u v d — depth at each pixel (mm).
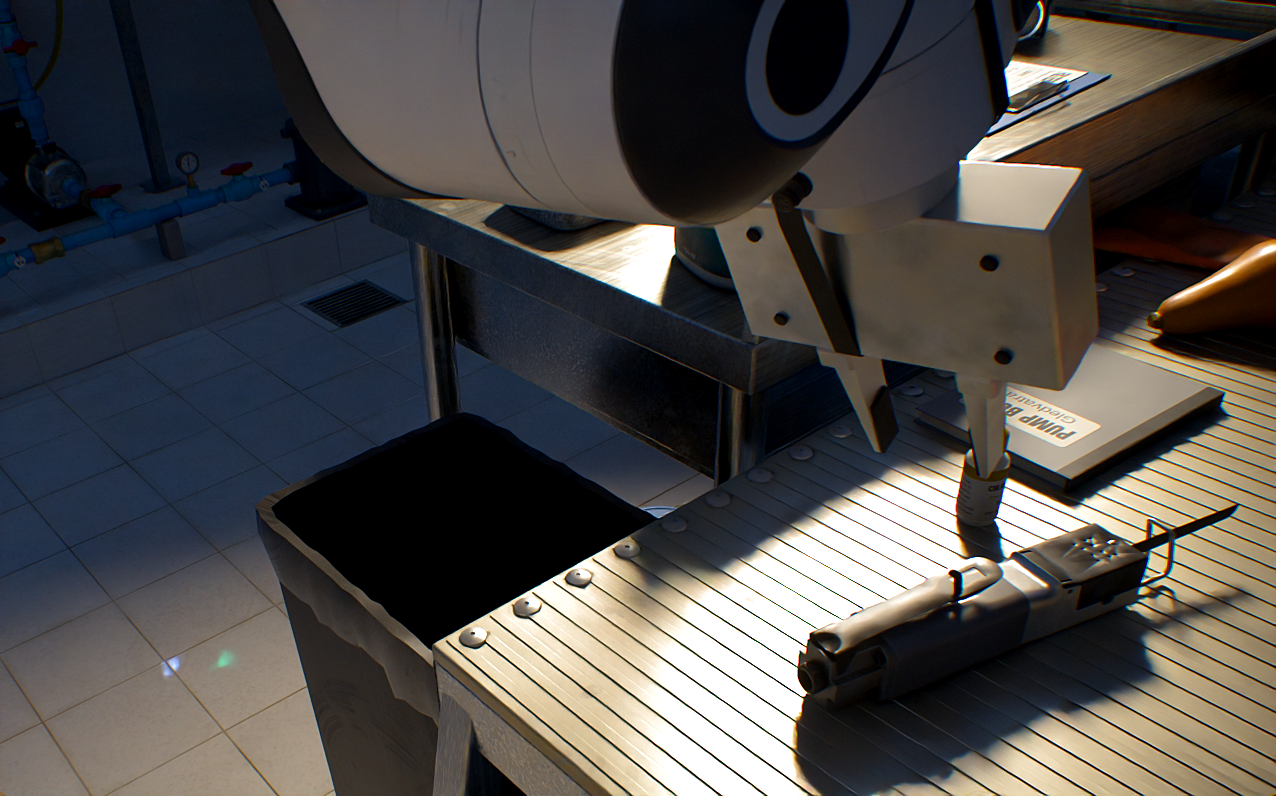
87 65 3429
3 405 2646
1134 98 965
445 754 715
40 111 3020
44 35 3323
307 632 1051
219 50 3646
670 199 300
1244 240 1004
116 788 1667
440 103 323
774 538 738
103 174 3456
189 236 2985
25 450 2471
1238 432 789
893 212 407
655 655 661
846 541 730
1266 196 1096
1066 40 1319
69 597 2041
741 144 289
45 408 2617
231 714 1768
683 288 884
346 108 355
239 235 2961
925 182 382
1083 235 404
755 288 495
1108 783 561
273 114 3809
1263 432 786
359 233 3060
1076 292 415
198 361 2740
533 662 665
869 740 595
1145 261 1007
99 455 2428
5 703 1832
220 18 3604
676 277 900
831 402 1019
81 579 2081
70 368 2743
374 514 1094
